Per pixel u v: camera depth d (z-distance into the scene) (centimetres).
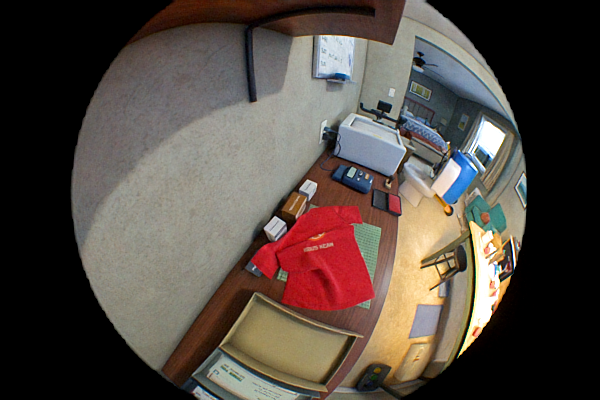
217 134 17.1
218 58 10.0
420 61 102.2
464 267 43.8
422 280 81.8
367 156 62.5
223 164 20.7
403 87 101.6
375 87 123.0
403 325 56.4
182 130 11.8
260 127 25.1
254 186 31.6
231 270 34.0
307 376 12.2
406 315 62.5
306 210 49.2
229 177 23.2
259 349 18.2
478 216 78.4
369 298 28.0
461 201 151.7
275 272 34.4
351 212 48.5
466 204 141.3
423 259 93.4
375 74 110.2
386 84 112.1
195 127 13.3
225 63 11.4
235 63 12.7
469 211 105.0
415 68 123.7
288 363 15.6
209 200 20.5
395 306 71.9
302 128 41.8
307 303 28.5
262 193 36.0
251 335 20.9
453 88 132.2
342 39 32.5
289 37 16.4
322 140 65.2
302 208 45.7
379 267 34.4
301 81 29.0
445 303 52.6
